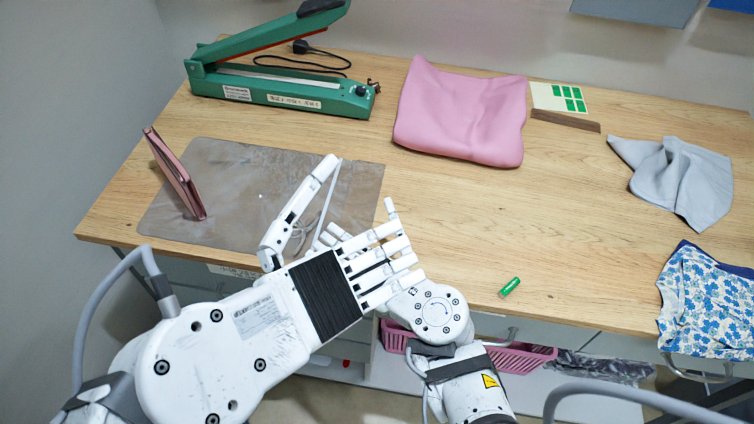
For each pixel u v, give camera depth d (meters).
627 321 0.755
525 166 0.975
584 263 0.825
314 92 1.006
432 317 0.578
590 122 1.078
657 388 1.517
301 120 1.027
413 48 1.186
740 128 1.109
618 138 1.050
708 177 0.984
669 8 0.956
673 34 1.039
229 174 0.911
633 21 0.991
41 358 0.993
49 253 0.974
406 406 1.439
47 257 0.969
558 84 1.175
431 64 1.198
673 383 1.421
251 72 1.035
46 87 0.895
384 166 0.950
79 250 1.067
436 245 0.831
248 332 0.290
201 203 0.802
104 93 1.066
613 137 1.051
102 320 1.193
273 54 1.187
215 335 0.274
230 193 0.880
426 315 0.581
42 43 0.866
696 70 1.099
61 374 1.065
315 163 0.944
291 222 0.410
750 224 0.909
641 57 1.098
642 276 0.814
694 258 0.815
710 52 1.056
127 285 1.284
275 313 0.309
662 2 0.949
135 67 1.164
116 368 0.290
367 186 0.912
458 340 0.585
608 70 1.142
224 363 0.272
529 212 0.894
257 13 1.176
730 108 1.160
